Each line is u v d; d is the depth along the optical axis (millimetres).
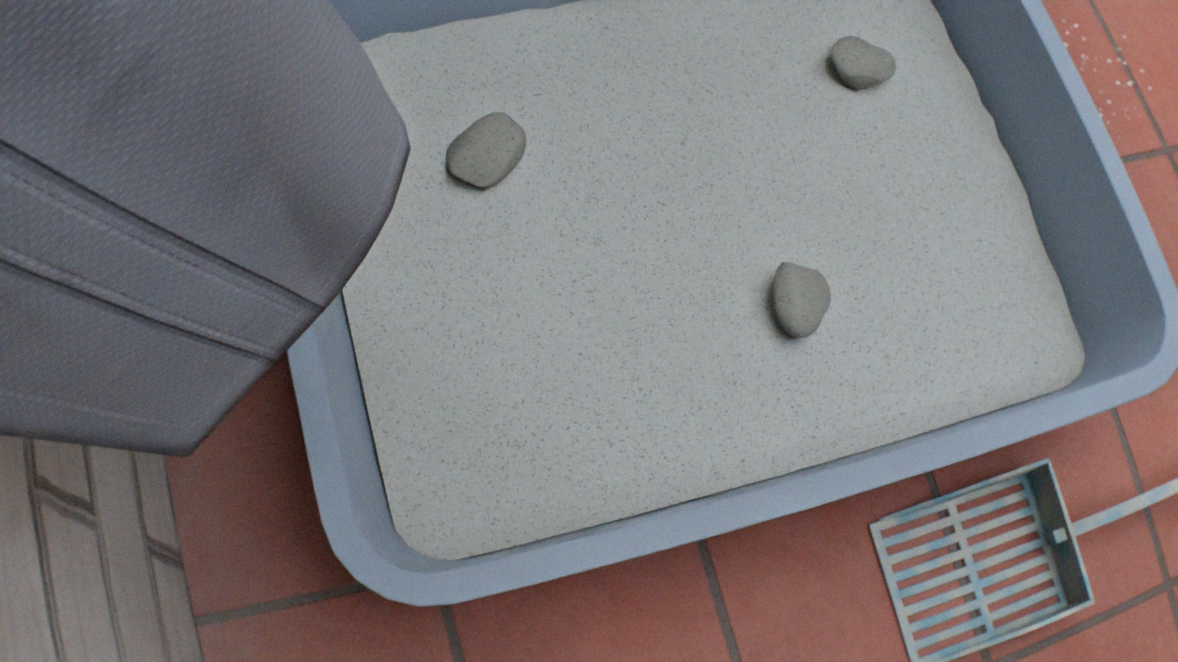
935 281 633
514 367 594
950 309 624
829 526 615
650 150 647
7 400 219
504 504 568
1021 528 619
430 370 590
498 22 679
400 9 658
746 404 597
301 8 228
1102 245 607
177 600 543
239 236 253
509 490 571
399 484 571
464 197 630
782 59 684
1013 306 632
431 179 633
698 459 582
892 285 628
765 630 591
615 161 647
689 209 635
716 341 610
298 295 299
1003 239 648
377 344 593
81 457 443
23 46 161
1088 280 624
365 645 572
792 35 689
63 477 411
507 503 568
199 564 580
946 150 668
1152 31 779
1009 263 642
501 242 620
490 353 595
